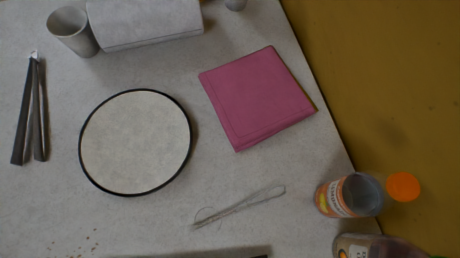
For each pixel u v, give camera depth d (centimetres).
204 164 52.4
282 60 61.0
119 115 54.4
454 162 33.6
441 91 32.9
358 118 51.3
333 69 55.6
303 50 66.7
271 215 49.7
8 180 49.2
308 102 56.6
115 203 48.8
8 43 59.6
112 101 54.1
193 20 54.7
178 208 49.2
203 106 56.7
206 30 63.8
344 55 50.6
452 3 29.0
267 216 49.6
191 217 48.8
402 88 38.8
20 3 63.7
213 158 52.9
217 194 50.5
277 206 50.3
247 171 52.4
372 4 40.4
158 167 51.1
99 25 50.6
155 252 46.4
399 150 42.6
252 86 57.5
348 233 45.6
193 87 58.2
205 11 65.9
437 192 37.3
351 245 41.1
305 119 57.0
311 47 62.4
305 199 51.1
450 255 37.8
